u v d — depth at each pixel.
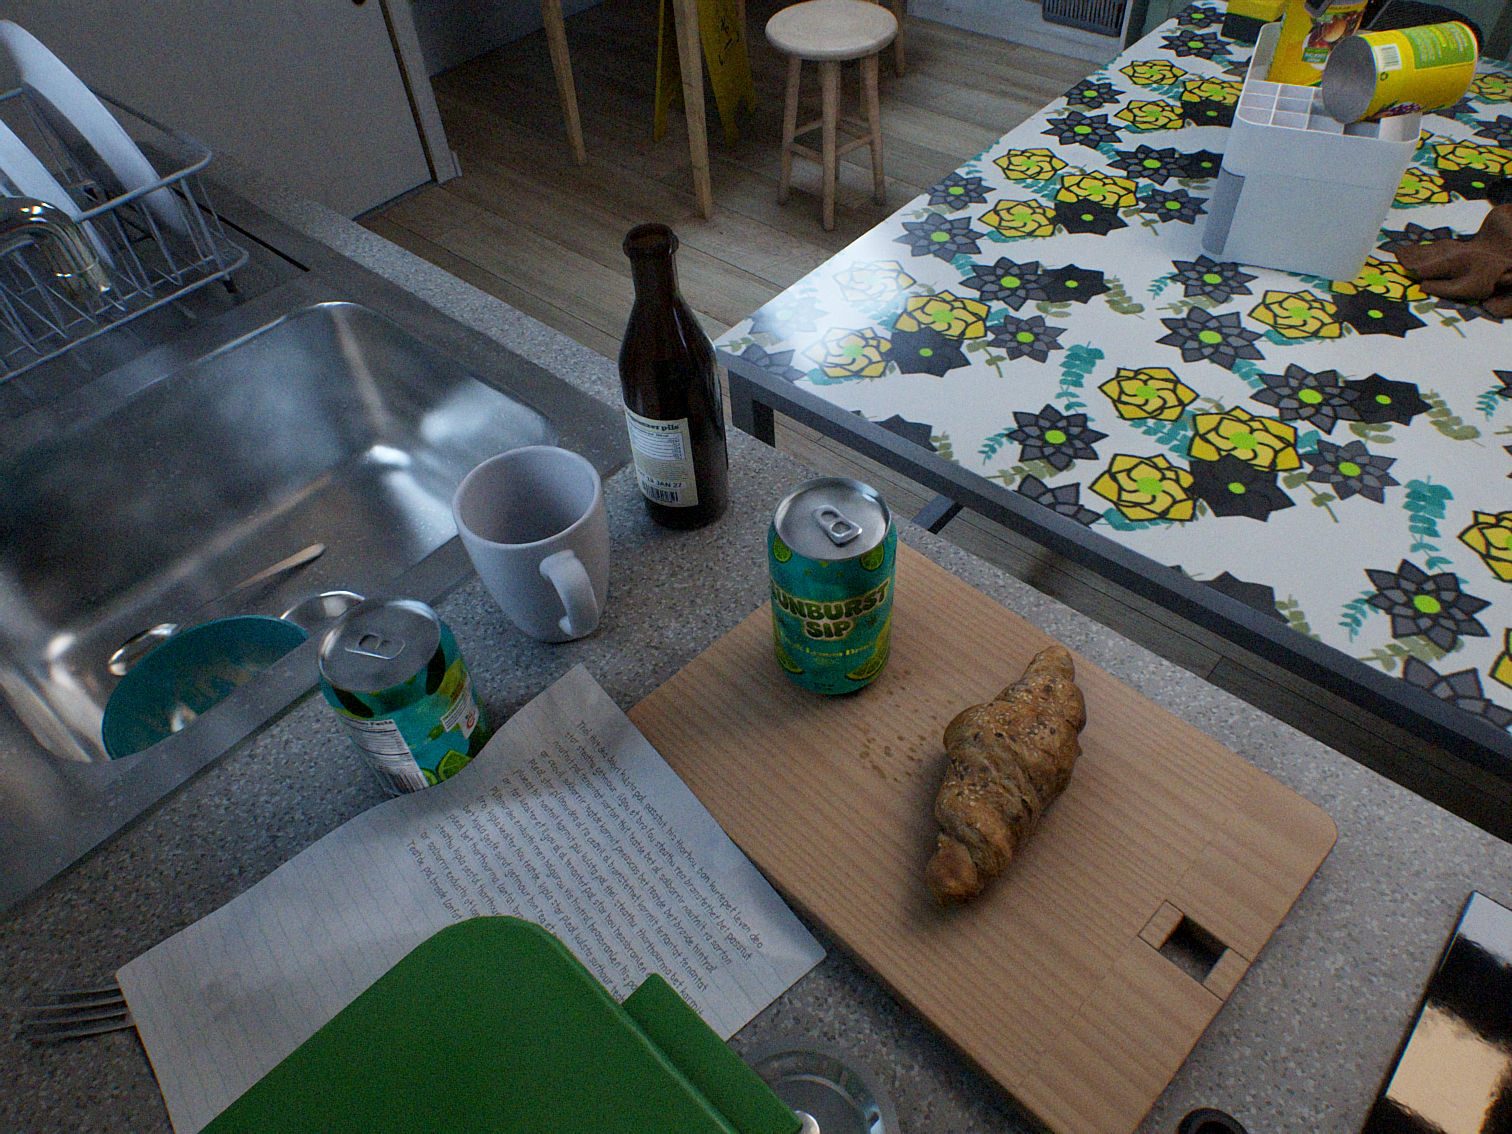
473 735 0.553
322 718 0.623
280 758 0.606
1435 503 0.873
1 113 2.118
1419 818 0.546
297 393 0.947
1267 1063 0.470
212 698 0.817
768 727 0.586
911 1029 0.488
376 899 0.541
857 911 0.512
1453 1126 0.445
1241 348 1.026
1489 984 0.483
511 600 0.606
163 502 0.897
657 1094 0.281
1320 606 0.806
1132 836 0.531
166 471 0.887
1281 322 1.051
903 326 1.078
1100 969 0.487
